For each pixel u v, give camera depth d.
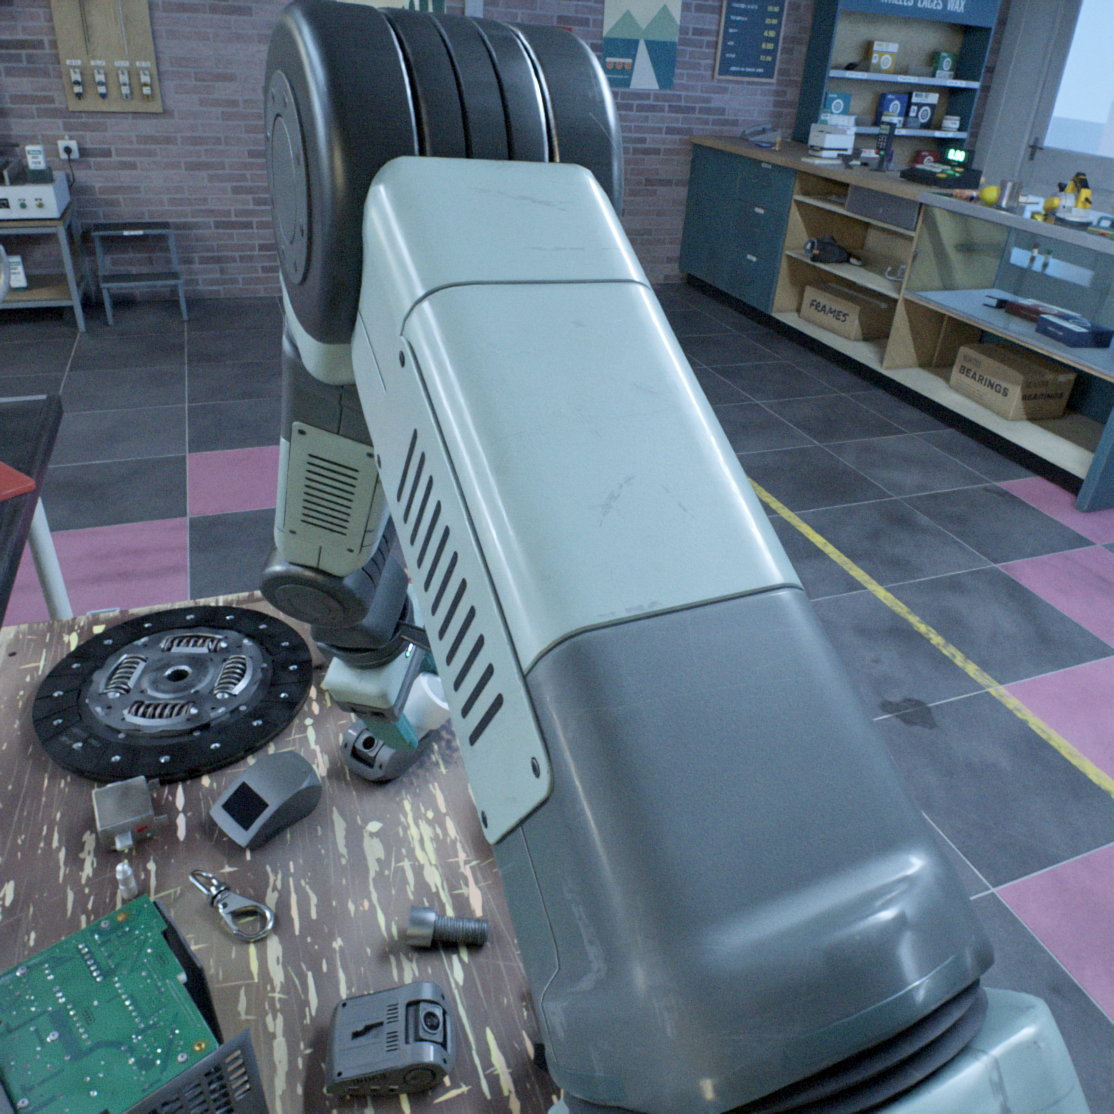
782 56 5.486
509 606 0.176
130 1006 0.531
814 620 0.191
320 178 0.226
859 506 3.172
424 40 0.236
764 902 0.151
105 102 4.309
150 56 4.283
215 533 2.725
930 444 3.734
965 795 1.941
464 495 0.189
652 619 0.176
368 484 0.431
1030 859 1.791
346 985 0.660
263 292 5.054
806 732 0.173
